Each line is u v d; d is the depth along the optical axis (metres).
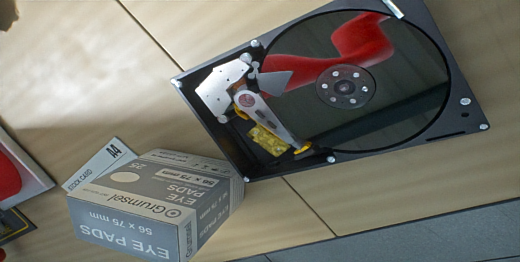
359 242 1.340
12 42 0.295
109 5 0.242
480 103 0.185
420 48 0.163
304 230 0.273
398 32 0.163
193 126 0.265
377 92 0.179
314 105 0.196
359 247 1.352
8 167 0.354
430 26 0.155
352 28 0.169
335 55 0.178
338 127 0.196
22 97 0.324
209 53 0.231
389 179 0.225
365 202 0.240
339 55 0.178
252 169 0.246
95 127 0.306
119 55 0.259
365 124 0.190
